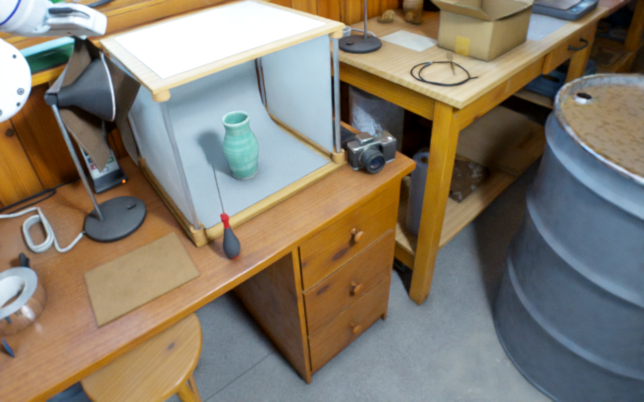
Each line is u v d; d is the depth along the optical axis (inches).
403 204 63.63
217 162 43.15
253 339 55.30
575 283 37.33
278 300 44.74
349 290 45.23
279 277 41.34
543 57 53.91
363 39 53.57
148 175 42.03
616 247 32.64
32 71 32.72
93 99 30.04
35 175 40.81
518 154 69.58
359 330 48.47
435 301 58.19
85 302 29.14
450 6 45.48
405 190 66.45
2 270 32.08
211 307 60.31
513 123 78.30
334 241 39.20
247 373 51.00
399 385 48.11
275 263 40.65
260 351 53.65
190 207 32.04
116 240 34.53
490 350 50.69
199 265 31.89
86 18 25.60
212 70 28.33
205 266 31.77
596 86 44.39
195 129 44.90
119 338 26.47
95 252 33.57
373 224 42.77
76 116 32.34
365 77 50.79
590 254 35.07
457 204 62.46
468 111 44.31
